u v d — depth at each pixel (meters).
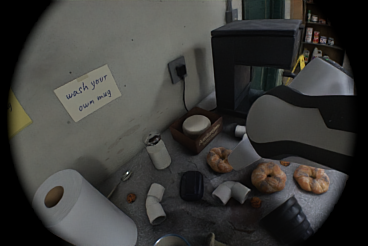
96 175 0.483
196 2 0.561
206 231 0.336
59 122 0.362
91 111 0.413
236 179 0.424
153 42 0.489
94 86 0.399
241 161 0.330
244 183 0.410
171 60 0.566
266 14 1.333
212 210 0.372
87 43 0.355
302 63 1.717
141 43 0.460
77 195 0.214
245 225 0.328
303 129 0.130
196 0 0.558
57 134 0.365
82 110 0.395
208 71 0.754
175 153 0.543
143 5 0.423
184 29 0.563
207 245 0.288
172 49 0.554
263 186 0.370
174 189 0.438
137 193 0.448
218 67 0.539
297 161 0.179
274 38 0.376
